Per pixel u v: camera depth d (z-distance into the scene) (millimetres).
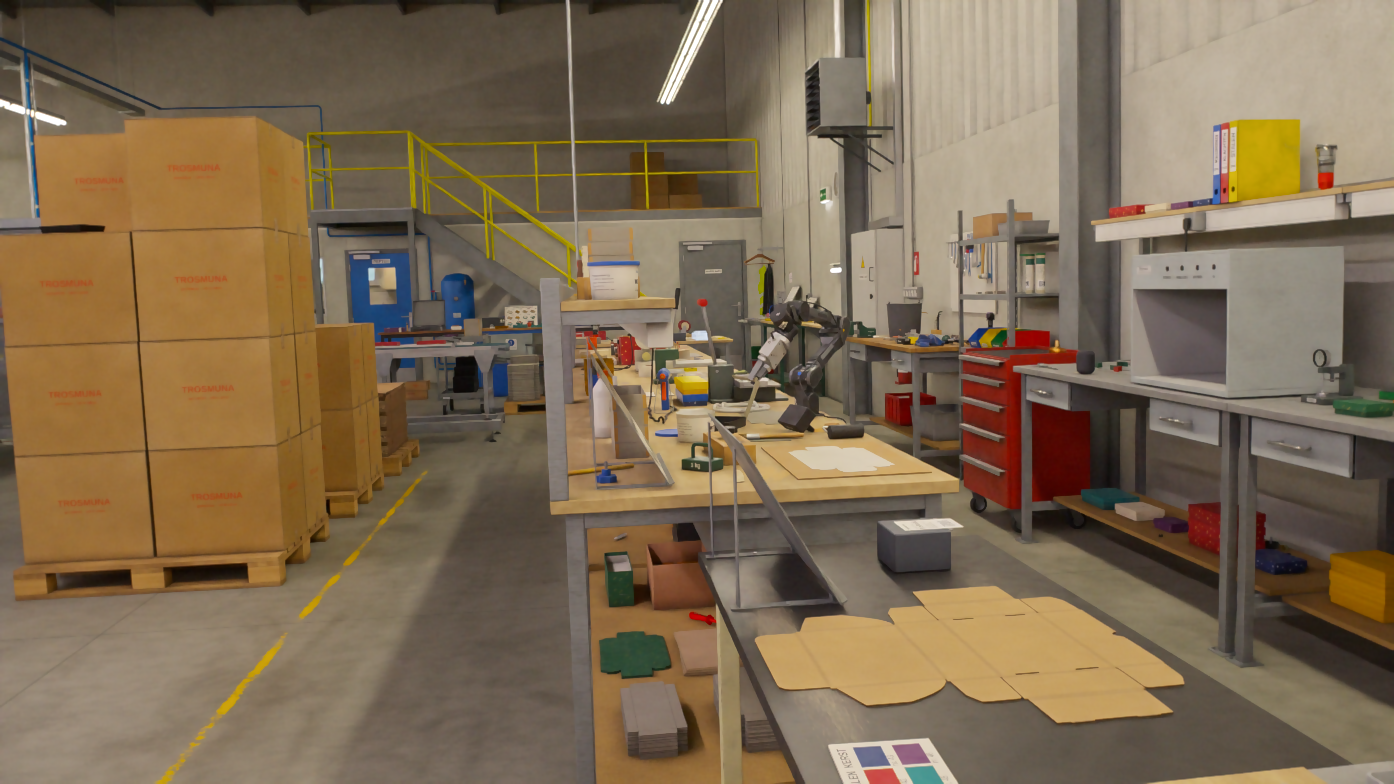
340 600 4691
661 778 2415
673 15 19754
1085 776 1134
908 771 1151
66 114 18592
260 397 4969
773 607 1772
